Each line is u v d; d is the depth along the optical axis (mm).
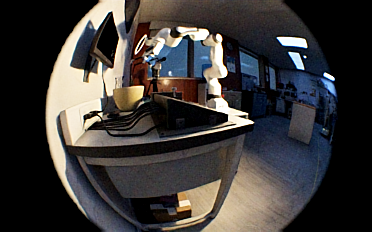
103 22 123
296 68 3145
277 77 4661
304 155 876
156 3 983
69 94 142
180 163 344
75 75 162
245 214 473
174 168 339
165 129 270
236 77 3068
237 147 355
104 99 439
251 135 2035
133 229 224
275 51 2624
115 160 202
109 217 129
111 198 211
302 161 780
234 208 581
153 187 322
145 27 1734
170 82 2342
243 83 3165
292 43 1316
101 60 258
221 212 566
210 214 469
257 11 894
